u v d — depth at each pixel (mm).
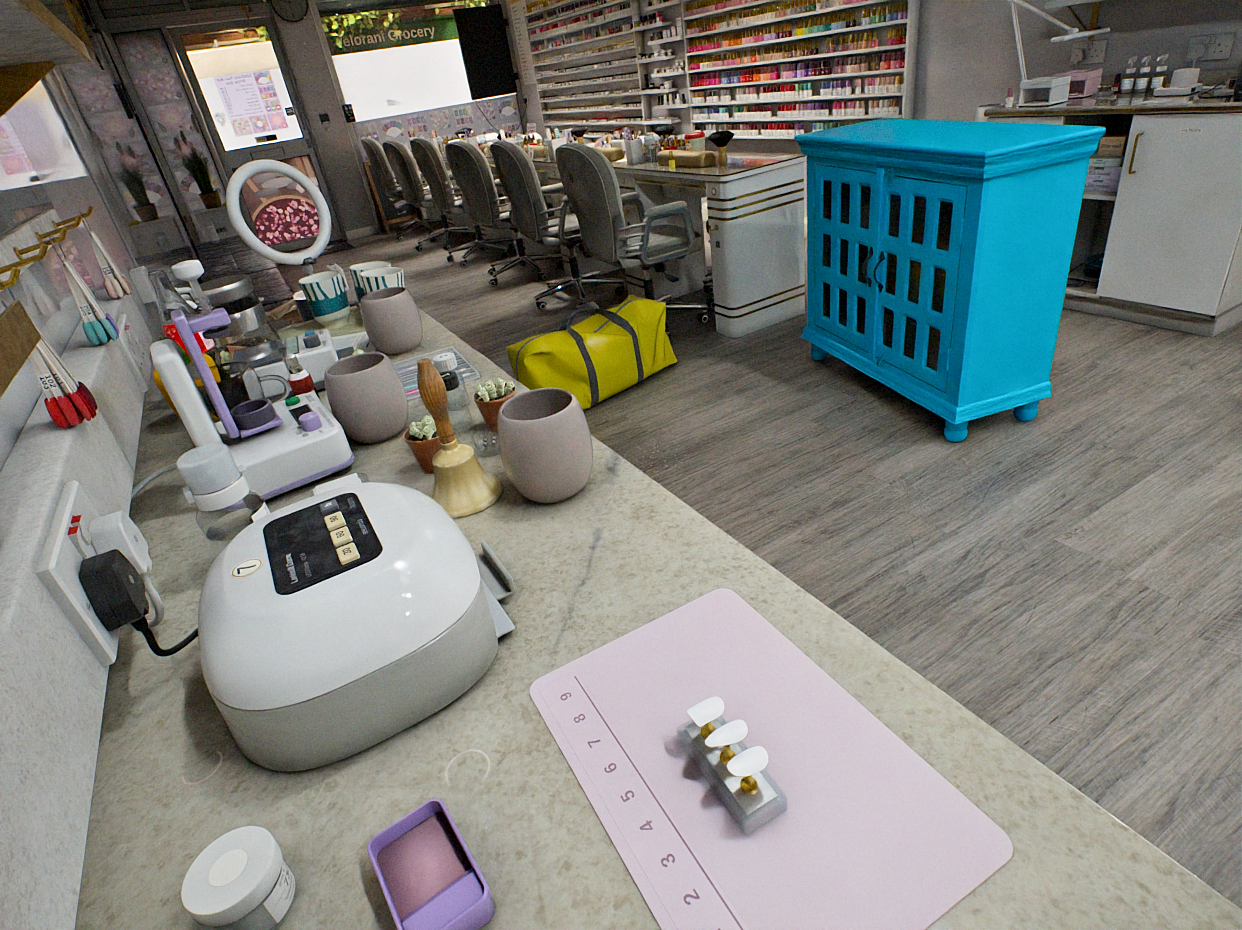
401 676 462
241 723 446
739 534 2083
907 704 443
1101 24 2993
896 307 2427
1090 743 1352
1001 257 2045
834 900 349
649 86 5911
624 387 3053
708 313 3846
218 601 476
